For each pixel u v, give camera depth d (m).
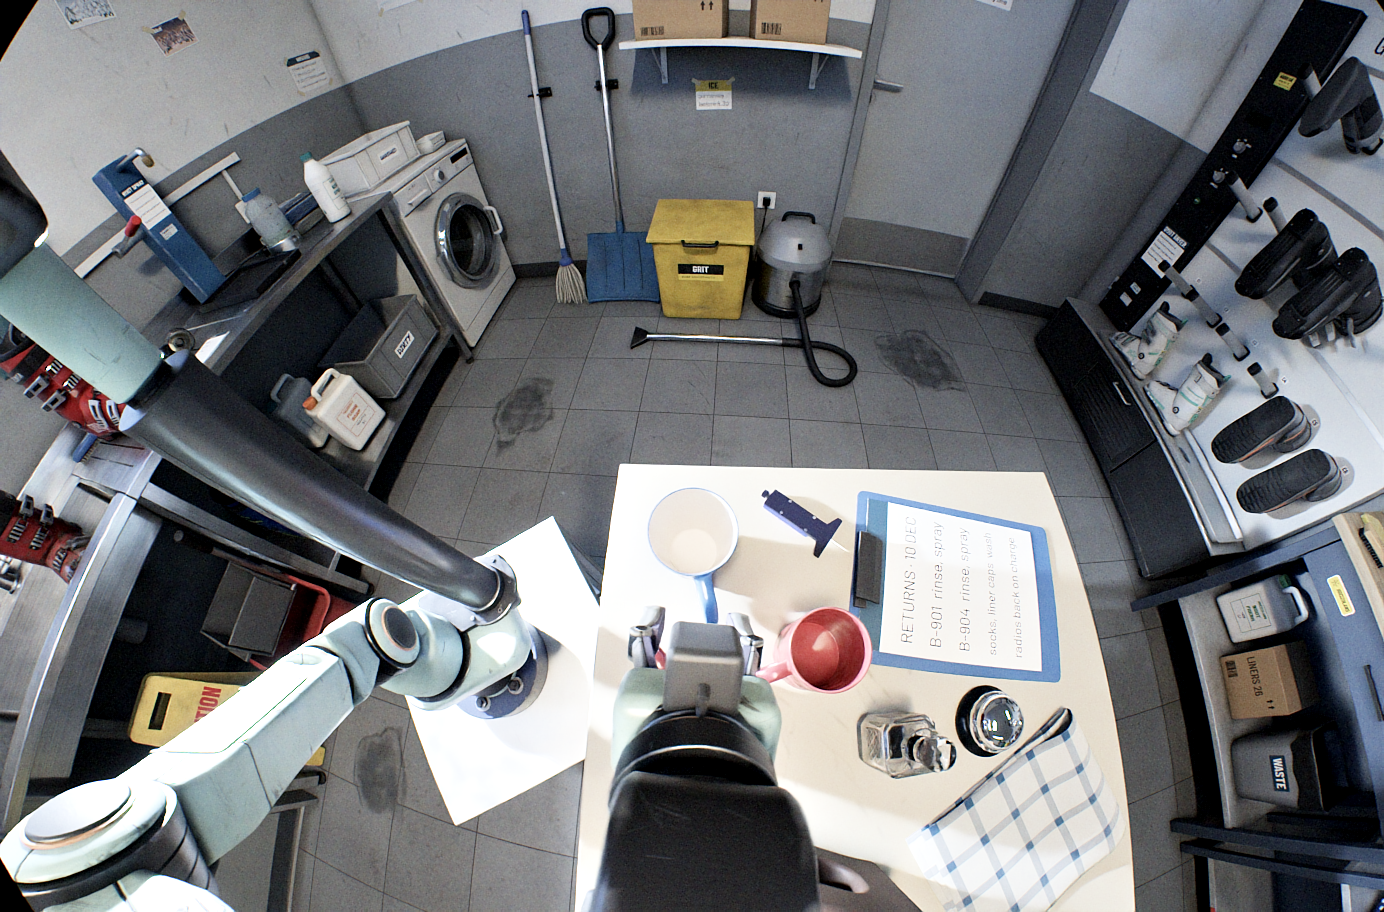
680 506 0.419
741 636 0.187
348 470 1.123
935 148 1.471
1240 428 0.669
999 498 0.507
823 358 1.683
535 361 1.686
